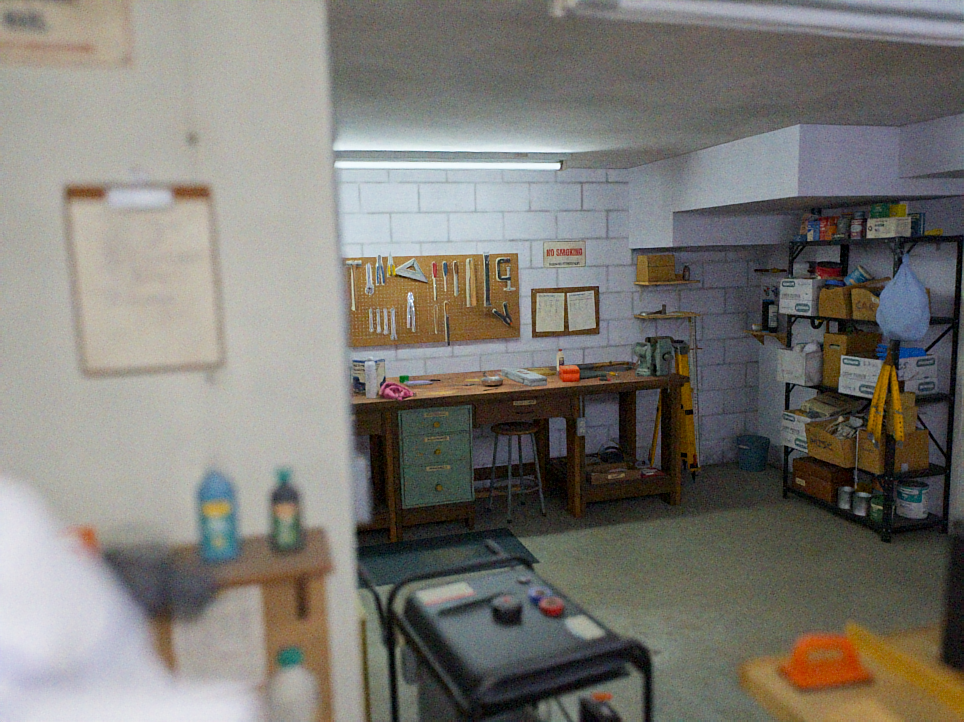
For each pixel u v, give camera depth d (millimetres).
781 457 5982
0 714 454
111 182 1253
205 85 1275
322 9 1313
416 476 4638
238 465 1366
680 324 5927
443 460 4674
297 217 1343
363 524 4580
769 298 5997
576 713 2858
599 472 5234
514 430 4908
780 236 5349
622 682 3056
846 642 1395
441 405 4586
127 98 1245
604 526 4818
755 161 4218
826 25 1843
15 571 500
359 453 5332
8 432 1255
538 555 4380
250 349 1347
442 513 4714
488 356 5514
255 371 1354
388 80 2676
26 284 1236
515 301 5495
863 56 2531
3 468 1259
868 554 4259
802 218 5038
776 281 5902
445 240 5322
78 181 1240
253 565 1242
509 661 1823
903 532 4572
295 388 1378
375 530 4864
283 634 1416
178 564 701
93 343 1270
